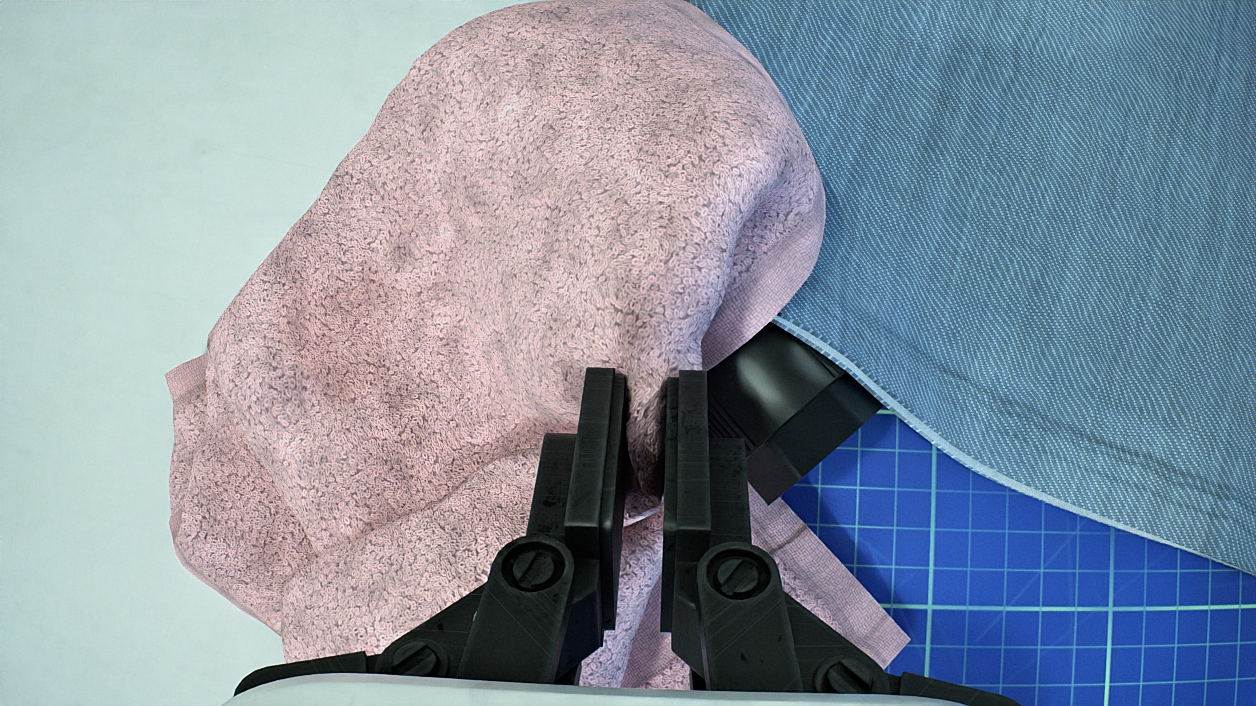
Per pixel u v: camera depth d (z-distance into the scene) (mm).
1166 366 218
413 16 258
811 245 195
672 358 162
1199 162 231
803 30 246
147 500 236
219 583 211
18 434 242
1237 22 238
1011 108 238
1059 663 209
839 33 245
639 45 201
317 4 262
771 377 190
